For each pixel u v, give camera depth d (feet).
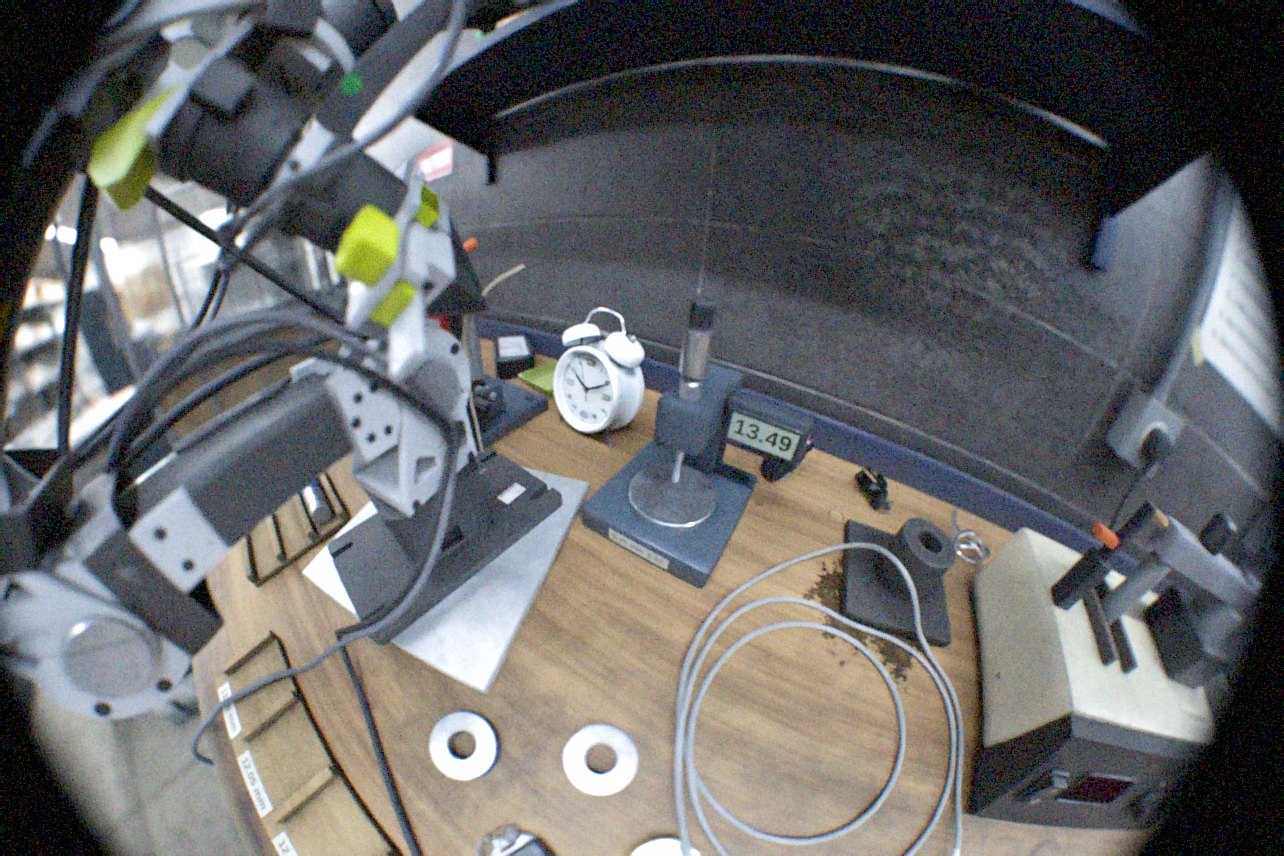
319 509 0.852
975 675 0.504
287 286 0.495
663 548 0.858
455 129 1.393
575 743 0.494
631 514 0.953
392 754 0.425
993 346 0.798
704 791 0.425
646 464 1.143
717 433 1.008
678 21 0.591
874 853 0.247
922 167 0.680
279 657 0.493
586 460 1.293
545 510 0.973
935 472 1.085
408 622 0.647
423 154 1.963
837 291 1.112
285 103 0.185
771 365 1.433
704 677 0.646
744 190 1.113
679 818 0.370
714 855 0.320
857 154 0.796
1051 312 0.582
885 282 0.979
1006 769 0.219
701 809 0.395
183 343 0.201
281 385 0.446
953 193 0.657
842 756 0.448
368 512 0.934
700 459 1.093
